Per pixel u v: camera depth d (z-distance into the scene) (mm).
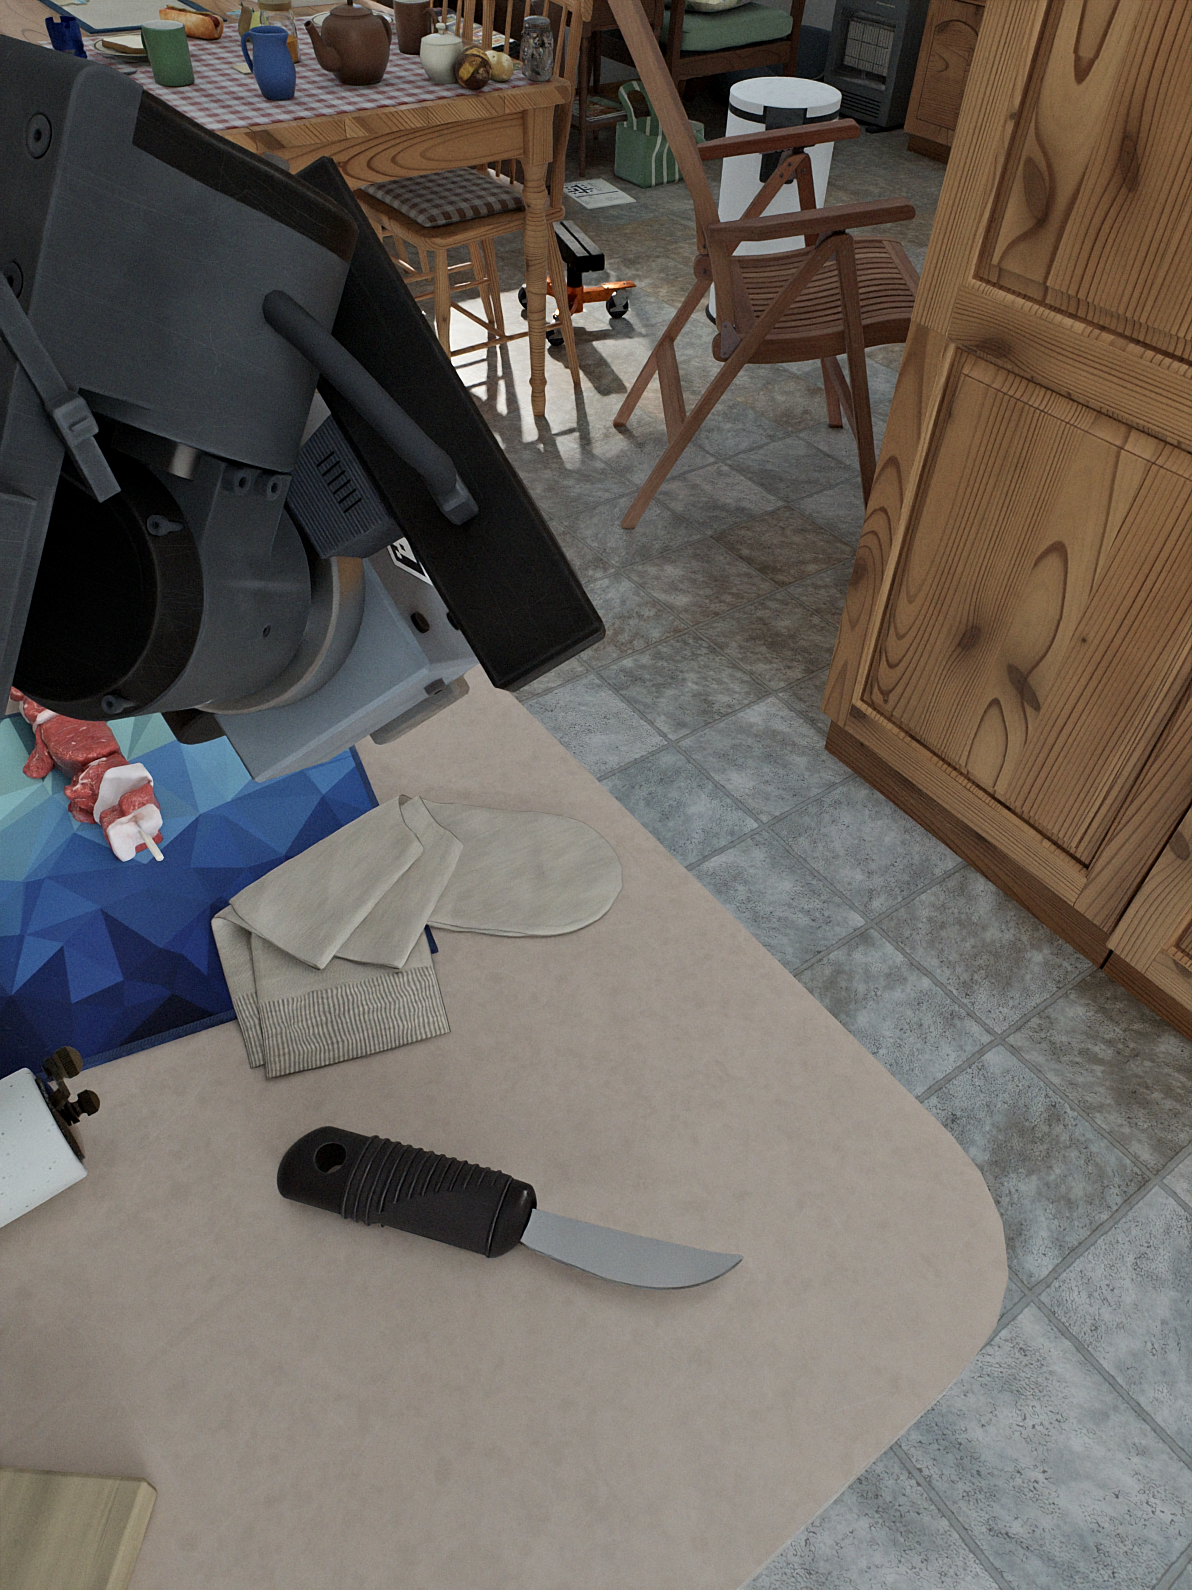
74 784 605
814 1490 395
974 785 1652
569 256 3079
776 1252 454
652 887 592
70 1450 399
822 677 2122
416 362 244
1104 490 1268
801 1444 405
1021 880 1700
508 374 3038
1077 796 1487
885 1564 1114
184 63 2177
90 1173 472
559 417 2865
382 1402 412
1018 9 1132
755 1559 380
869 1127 495
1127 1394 1231
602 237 3821
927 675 1626
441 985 544
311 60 2382
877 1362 426
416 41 2424
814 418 2895
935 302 1351
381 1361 421
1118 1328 1280
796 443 2795
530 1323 432
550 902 578
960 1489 1161
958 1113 1467
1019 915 1712
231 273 194
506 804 634
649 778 1910
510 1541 382
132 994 532
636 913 579
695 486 2630
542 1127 491
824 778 1921
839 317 2249
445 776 650
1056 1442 1195
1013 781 1572
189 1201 464
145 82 2212
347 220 209
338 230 207
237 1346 424
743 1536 385
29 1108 435
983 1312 440
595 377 3039
